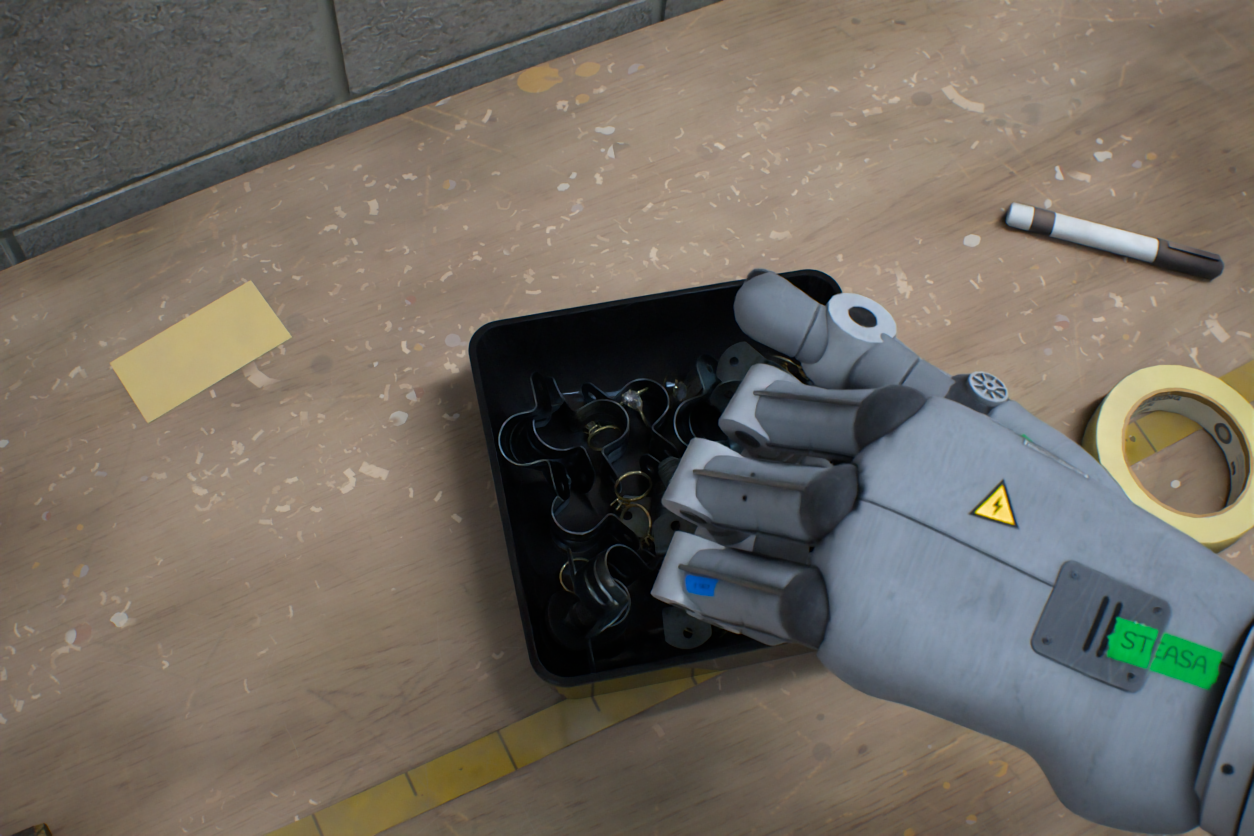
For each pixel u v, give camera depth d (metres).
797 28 0.919
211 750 0.694
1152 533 0.465
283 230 0.838
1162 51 0.920
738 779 0.692
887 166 0.867
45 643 0.717
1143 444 0.779
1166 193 0.864
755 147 0.872
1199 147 0.882
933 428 0.481
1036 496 0.470
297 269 0.825
